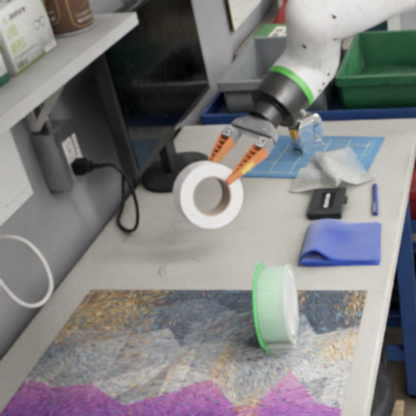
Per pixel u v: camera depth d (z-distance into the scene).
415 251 2.761
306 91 1.493
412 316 2.244
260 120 1.478
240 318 1.342
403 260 2.141
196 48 1.892
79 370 1.261
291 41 1.448
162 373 1.237
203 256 1.523
